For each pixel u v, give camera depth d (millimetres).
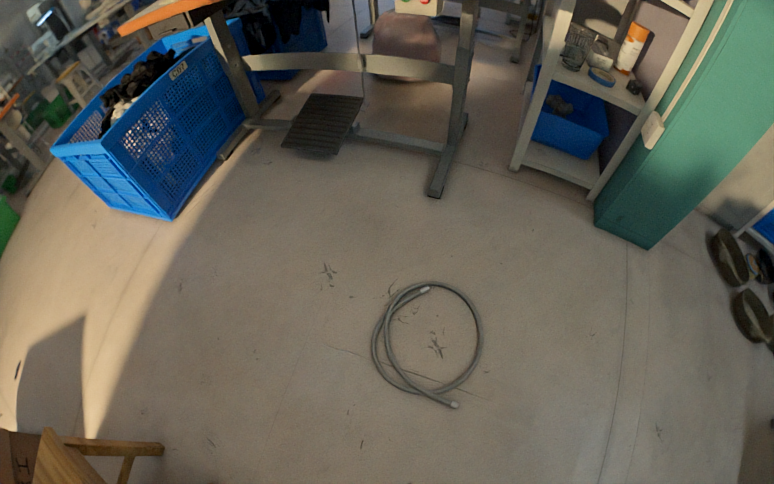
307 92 1335
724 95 361
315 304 965
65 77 1334
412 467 810
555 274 971
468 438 828
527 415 839
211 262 1032
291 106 1300
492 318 932
